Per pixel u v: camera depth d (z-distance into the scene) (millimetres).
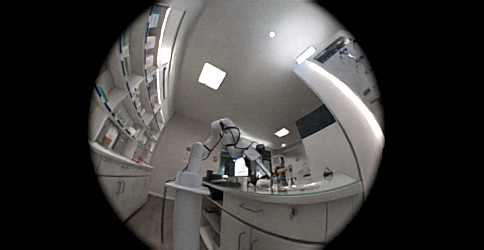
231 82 2146
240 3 569
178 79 1939
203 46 1326
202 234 547
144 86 637
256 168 408
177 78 1873
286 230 133
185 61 1566
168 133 2531
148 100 806
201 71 1800
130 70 394
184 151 2632
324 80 649
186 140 2854
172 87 1865
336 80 503
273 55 1450
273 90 2259
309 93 2112
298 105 2604
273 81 2021
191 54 1444
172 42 621
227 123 592
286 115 3100
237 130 581
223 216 406
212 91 2394
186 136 2920
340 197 72
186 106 2894
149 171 1030
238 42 1288
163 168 1944
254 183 363
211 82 2133
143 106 908
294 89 2115
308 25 638
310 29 693
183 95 2467
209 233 600
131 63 354
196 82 2113
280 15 668
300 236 88
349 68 293
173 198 1661
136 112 623
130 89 409
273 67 1697
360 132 260
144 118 967
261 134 4416
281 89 2193
